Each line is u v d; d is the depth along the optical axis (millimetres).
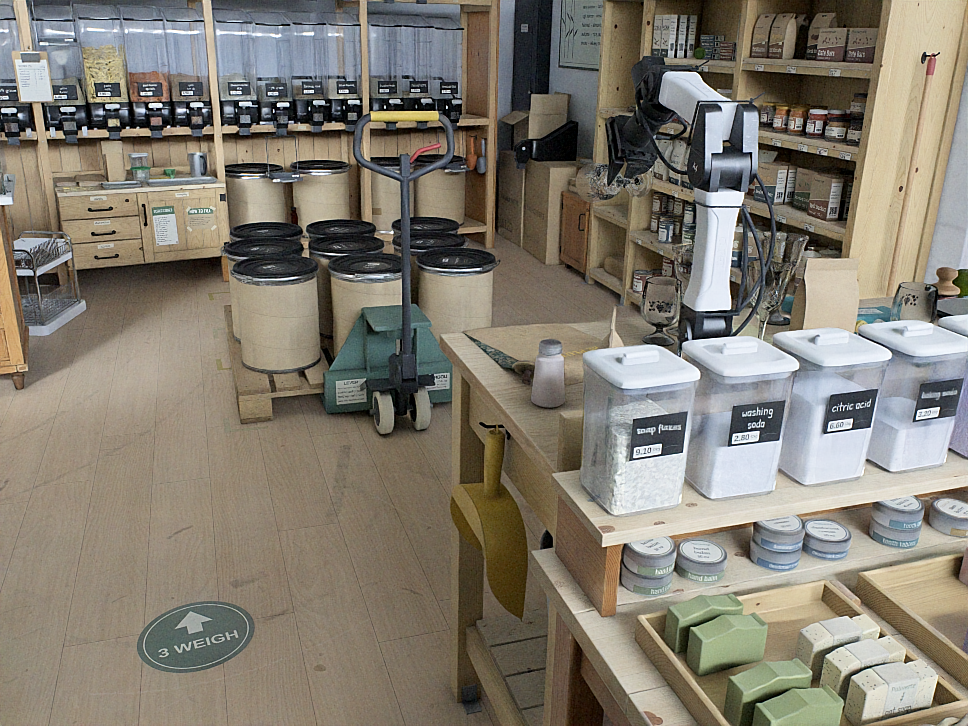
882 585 1155
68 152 5339
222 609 2365
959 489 1422
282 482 3038
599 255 5533
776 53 3646
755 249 3935
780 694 918
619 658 1028
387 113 2920
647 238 4792
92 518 2792
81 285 5311
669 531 1077
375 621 2330
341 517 2826
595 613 1108
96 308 4882
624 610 1114
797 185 3702
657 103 1536
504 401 1487
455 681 2041
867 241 3327
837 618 1002
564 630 1225
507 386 1551
